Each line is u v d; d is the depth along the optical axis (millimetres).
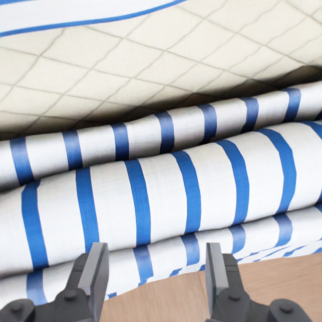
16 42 301
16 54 318
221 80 464
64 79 366
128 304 1617
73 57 338
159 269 412
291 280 1641
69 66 352
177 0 294
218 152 418
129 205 389
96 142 422
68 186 395
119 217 391
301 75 513
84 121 471
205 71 429
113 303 1618
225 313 155
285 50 436
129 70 382
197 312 1614
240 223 435
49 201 381
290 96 464
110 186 391
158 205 393
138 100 451
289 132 437
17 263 390
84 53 336
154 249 408
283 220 434
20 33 281
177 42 360
